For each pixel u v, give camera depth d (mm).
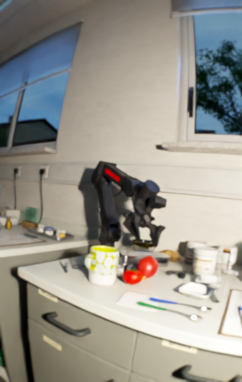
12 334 888
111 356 546
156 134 1296
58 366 649
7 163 1972
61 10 1801
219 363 403
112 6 1531
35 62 1926
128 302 565
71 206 1589
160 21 1299
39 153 1733
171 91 1256
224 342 378
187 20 1254
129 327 524
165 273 849
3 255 864
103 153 1474
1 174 2019
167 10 1271
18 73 2053
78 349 602
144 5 1370
